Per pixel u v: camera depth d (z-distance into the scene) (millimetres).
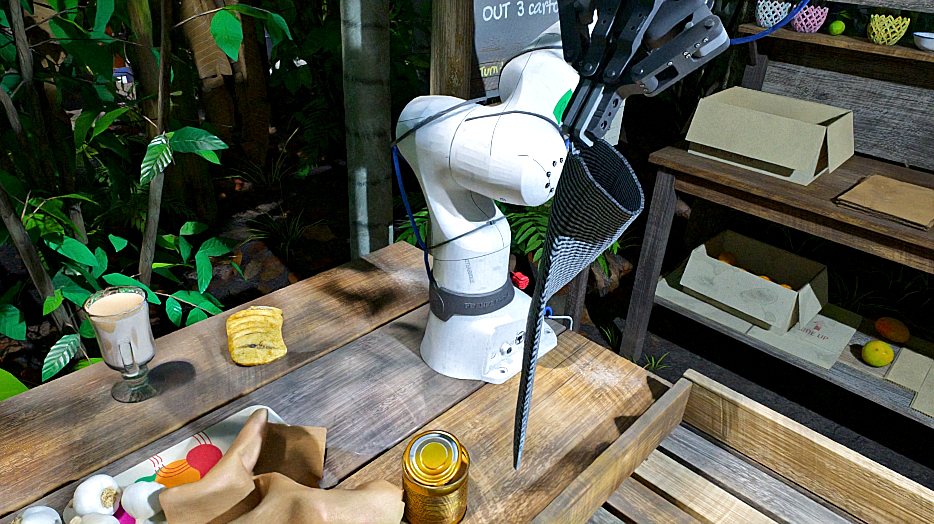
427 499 671
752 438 839
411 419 850
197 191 2347
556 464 795
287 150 3029
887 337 2040
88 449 775
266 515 635
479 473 776
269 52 4783
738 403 836
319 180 2765
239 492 668
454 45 1176
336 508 629
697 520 778
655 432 827
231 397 869
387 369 939
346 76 1681
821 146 1721
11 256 2240
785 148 1740
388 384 910
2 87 1358
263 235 2368
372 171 1788
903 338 2000
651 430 809
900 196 1676
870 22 1806
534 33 1409
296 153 2811
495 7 1287
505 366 943
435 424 846
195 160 2302
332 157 2976
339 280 1151
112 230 2386
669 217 2029
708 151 1921
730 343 2455
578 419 868
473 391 913
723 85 2329
